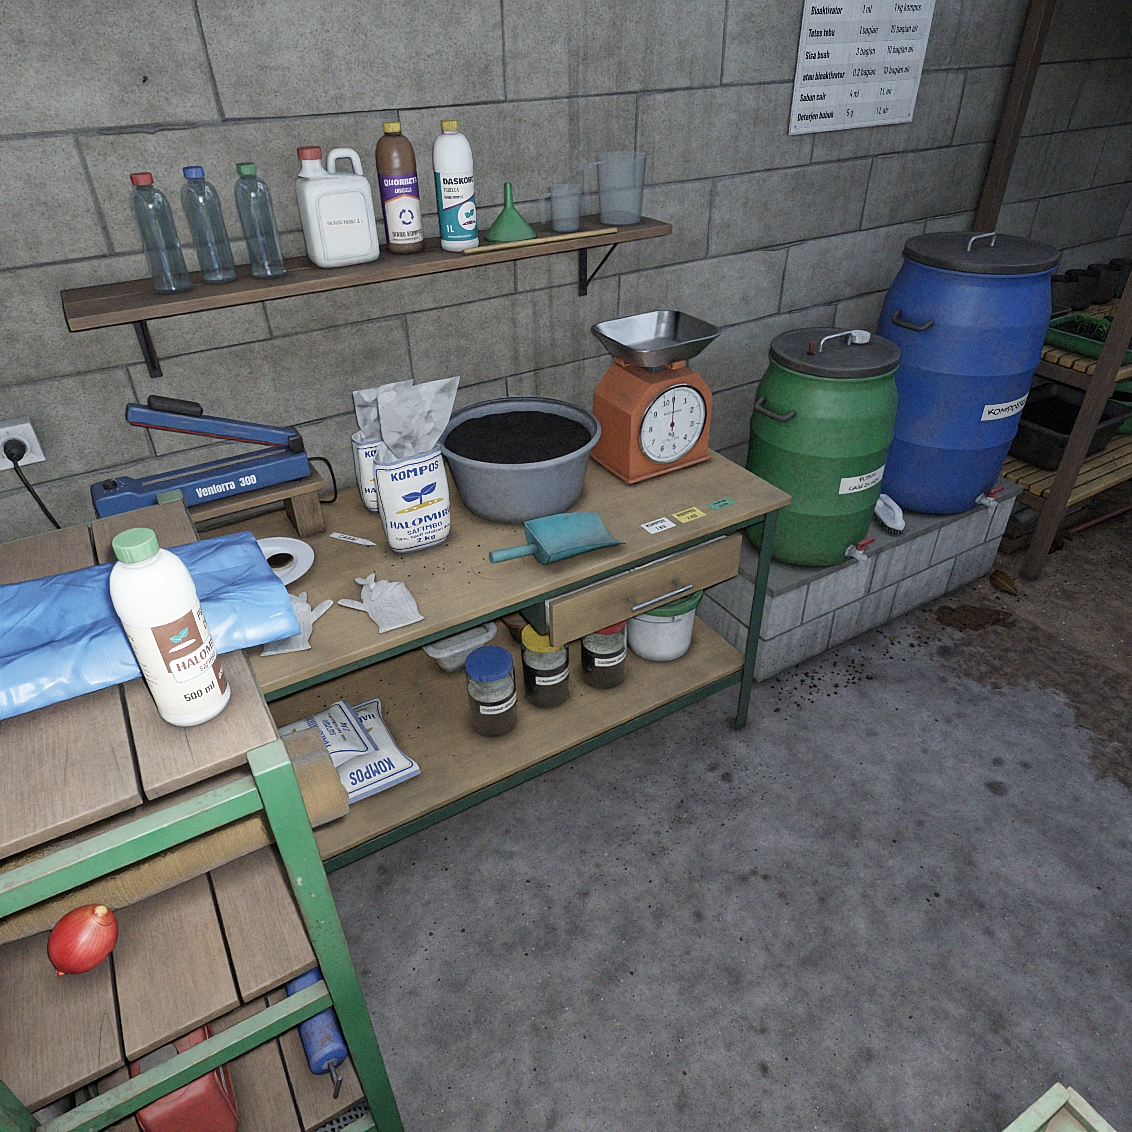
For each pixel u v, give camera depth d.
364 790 1.905
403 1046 1.693
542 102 1.842
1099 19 2.637
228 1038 0.903
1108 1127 0.567
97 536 1.080
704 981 1.795
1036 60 2.490
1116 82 2.834
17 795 0.718
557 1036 1.704
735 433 2.701
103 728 0.785
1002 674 2.600
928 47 2.333
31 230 1.478
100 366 1.641
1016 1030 1.697
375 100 1.665
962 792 2.213
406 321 1.929
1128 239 3.352
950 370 2.398
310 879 0.835
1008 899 1.946
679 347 1.875
